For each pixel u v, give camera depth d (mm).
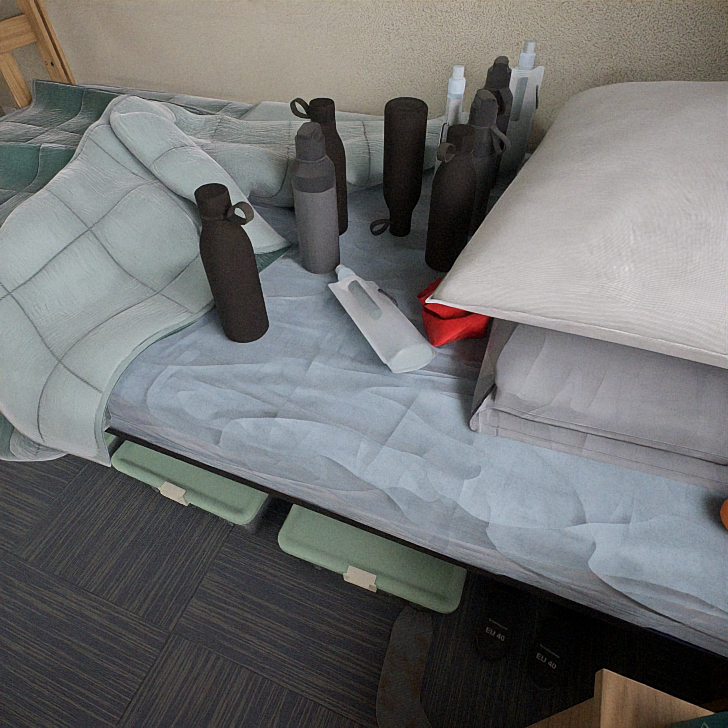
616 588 562
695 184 560
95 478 1354
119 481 1347
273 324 798
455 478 601
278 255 913
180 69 1496
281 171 966
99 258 824
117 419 805
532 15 1081
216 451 731
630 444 636
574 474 608
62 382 692
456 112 896
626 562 538
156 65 1517
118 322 731
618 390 607
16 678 1034
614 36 1054
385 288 858
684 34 1009
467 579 1162
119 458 1224
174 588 1155
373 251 934
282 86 1412
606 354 618
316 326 794
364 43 1250
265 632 1089
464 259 629
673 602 539
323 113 799
